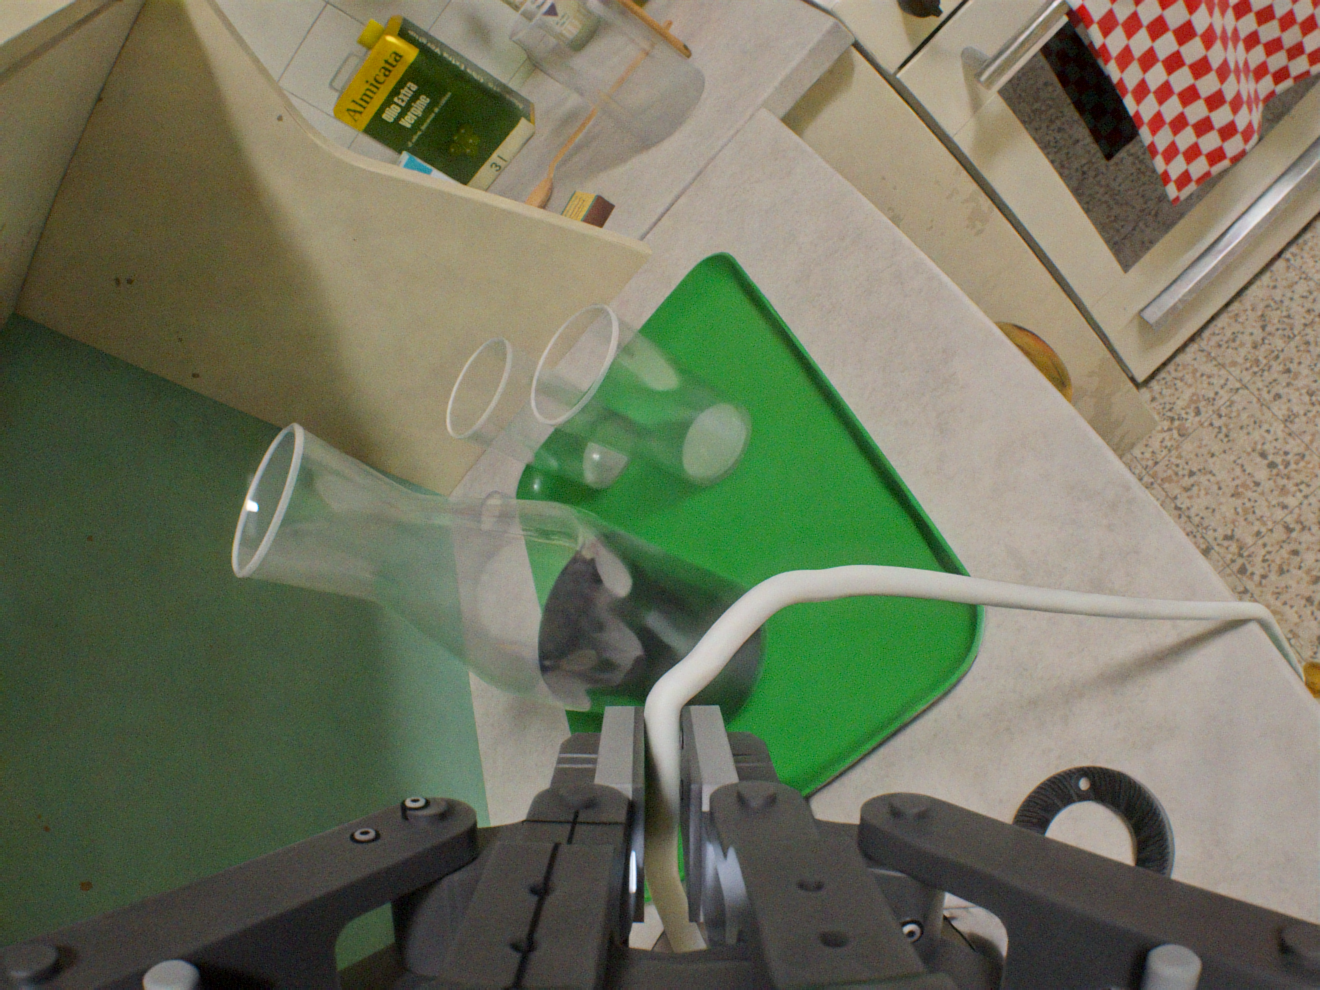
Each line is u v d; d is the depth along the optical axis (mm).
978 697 334
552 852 78
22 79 278
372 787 510
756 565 456
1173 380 1180
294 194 556
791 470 462
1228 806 243
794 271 527
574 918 66
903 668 364
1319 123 890
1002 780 312
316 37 1089
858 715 372
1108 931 68
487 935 63
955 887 83
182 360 618
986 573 353
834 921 65
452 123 1038
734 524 481
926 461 399
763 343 520
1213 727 258
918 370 423
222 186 536
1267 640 255
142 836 381
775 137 601
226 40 469
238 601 536
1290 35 718
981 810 313
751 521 471
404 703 580
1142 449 1186
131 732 416
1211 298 1084
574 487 623
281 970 71
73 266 537
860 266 483
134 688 436
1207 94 743
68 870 339
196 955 64
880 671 372
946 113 786
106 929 64
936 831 90
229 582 541
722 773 112
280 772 470
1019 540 346
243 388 652
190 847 396
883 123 738
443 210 598
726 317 559
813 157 557
